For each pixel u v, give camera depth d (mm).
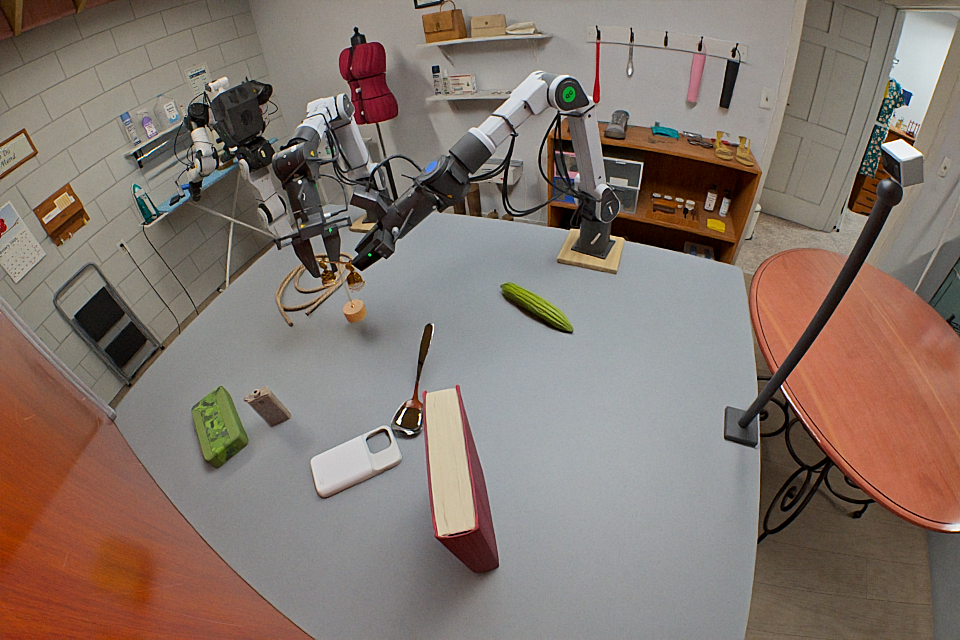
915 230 1287
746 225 1899
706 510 442
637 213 1863
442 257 905
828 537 1026
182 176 2057
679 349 643
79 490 225
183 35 1577
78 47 966
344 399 633
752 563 378
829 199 2276
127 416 632
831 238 2430
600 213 734
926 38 1390
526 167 2309
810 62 1687
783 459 1300
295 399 640
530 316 735
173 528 384
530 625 373
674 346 649
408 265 896
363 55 1711
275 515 485
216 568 374
